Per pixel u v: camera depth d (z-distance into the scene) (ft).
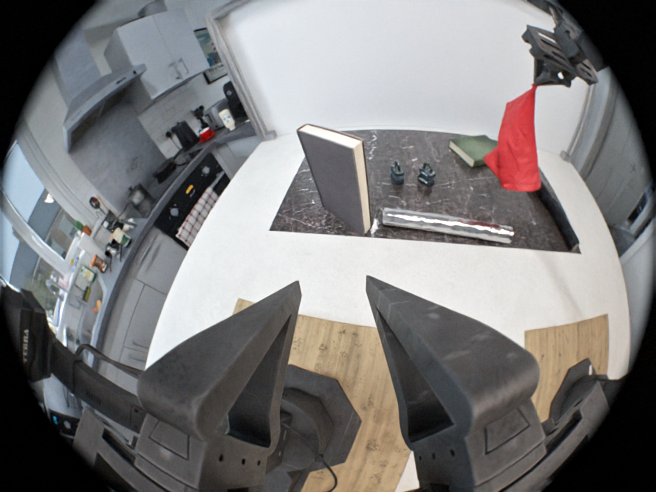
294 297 0.278
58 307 1.140
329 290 1.226
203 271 1.558
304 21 1.241
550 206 0.994
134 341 2.086
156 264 2.724
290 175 2.016
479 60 1.085
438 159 1.680
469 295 0.977
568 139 1.052
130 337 2.024
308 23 1.261
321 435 0.557
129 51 1.205
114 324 1.763
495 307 0.879
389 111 2.063
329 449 0.625
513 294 0.872
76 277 1.767
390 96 1.887
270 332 0.187
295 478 0.478
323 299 1.201
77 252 1.973
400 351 0.200
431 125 2.039
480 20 0.659
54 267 1.265
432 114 1.908
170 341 1.217
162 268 2.852
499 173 0.944
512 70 0.946
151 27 1.247
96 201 2.238
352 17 1.140
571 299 0.627
